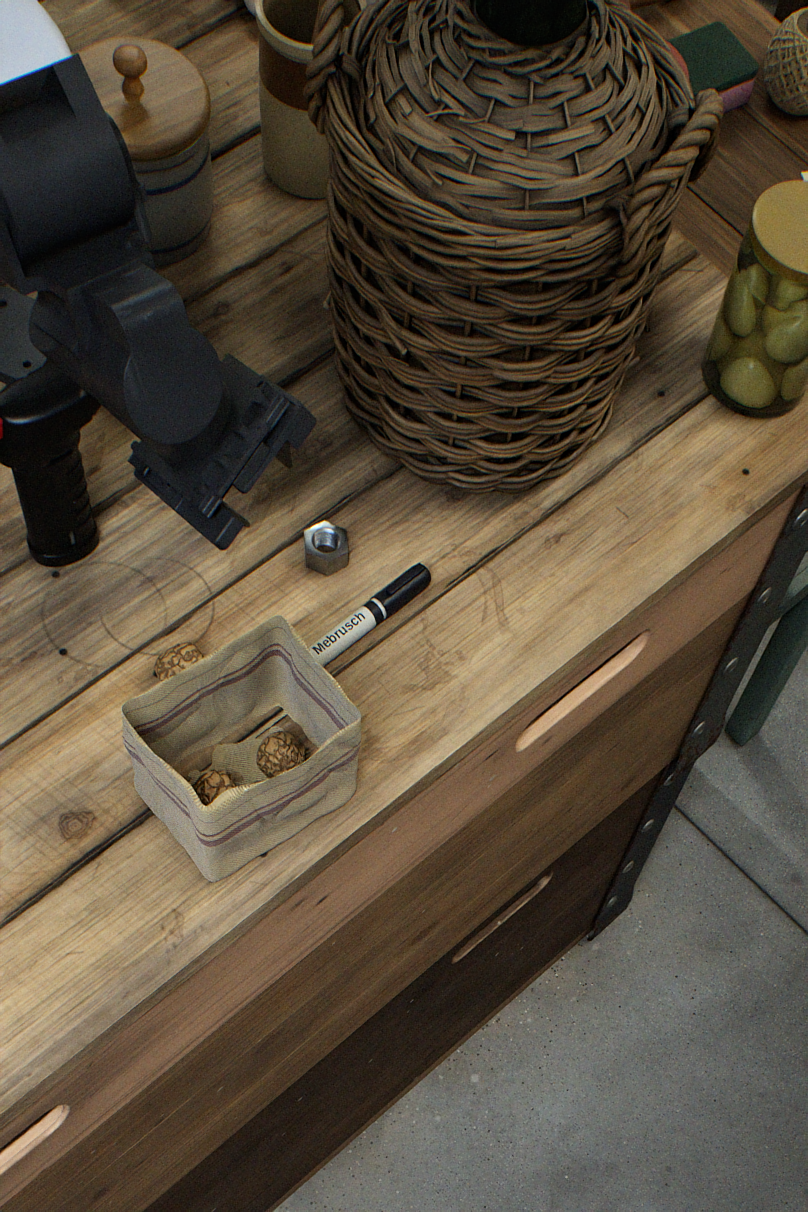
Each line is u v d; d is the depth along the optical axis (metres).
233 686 0.918
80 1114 0.979
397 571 1.015
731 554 1.108
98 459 1.013
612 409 1.034
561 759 1.189
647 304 0.942
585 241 0.830
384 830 0.999
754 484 1.073
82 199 0.711
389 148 0.828
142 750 0.858
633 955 1.907
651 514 1.054
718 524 1.059
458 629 1.007
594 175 0.825
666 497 1.060
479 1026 1.833
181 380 0.732
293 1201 1.758
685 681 1.291
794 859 1.978
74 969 0.901
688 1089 1.861
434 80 0.814
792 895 1.961
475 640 1.006
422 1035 1.616
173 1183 1.293
